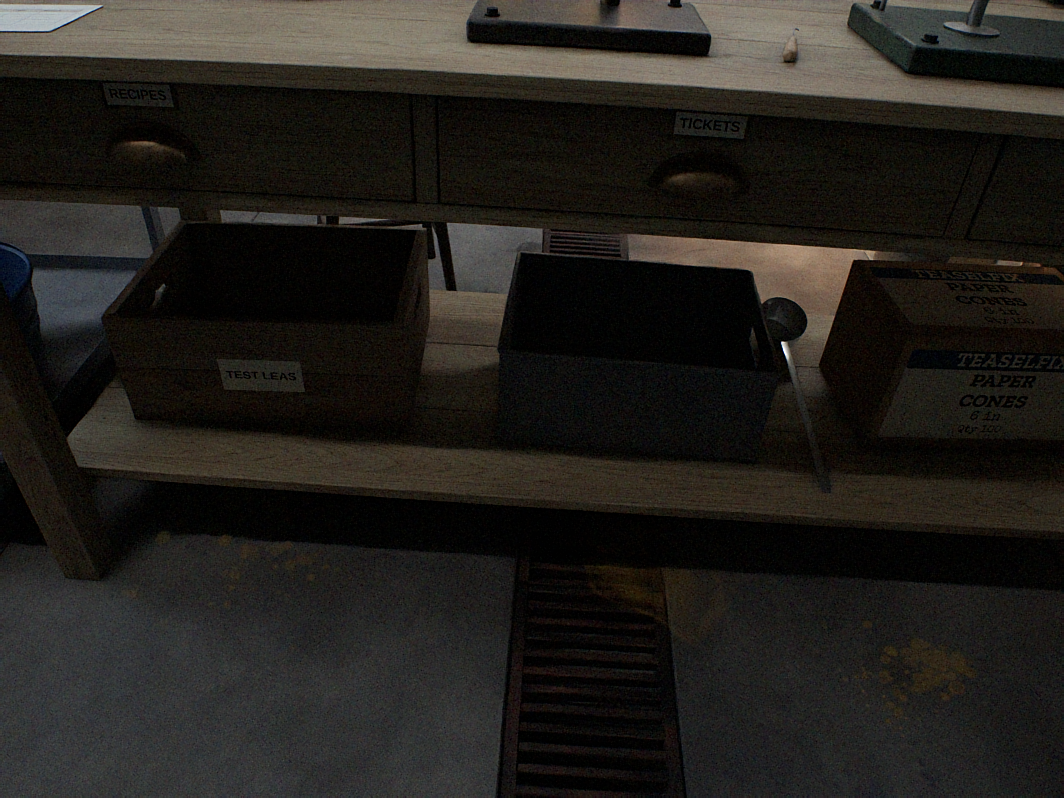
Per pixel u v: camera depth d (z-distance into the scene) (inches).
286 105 30.15
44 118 30.86
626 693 44.73
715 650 47.24
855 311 52.27
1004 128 27.59
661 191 31.57
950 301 48.67
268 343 46.34
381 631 47.31
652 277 55.71
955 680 46.07
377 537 53.30
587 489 46.74
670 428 48.12
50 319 61.79
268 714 42.64
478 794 39.70
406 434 50.01
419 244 54.05
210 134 31.00
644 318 57.85
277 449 48.34
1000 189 30.68
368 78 27.76
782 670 46.28
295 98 29.96
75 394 54.26
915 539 55.20
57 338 59.72
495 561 52.09
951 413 49.14
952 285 50.40
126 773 39.55
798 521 46.02
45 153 31.79
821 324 63.05
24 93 30.25
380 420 50.05
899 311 47.35
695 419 47.52
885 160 30.26
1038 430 50.20
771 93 27.36
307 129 30.71
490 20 30.41
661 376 45.77
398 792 39.59
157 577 49.68
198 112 30.47
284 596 49.02
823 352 57.39
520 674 45.43
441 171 31.53
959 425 49.78
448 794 39.63
